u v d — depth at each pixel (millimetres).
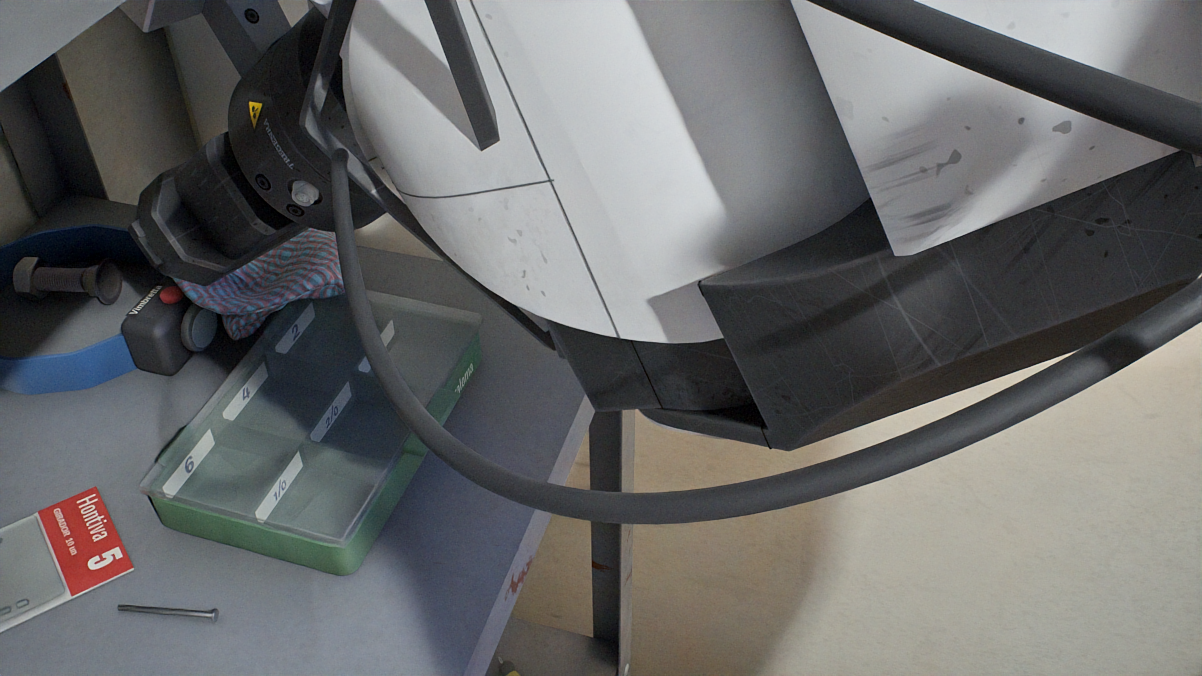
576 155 180
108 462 569
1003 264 152
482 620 497
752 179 174
